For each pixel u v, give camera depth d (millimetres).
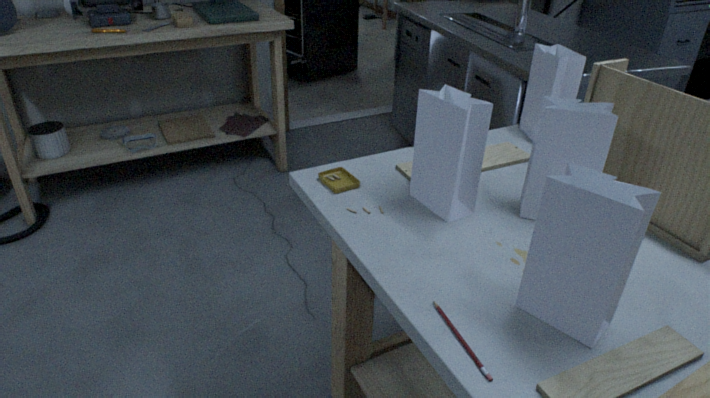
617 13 3861
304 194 1198
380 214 1119
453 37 2372
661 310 880
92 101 2789
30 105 2658
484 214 1129
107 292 2037
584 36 2385
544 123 1008
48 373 1692
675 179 1017
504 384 740
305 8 3957
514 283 933
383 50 5174
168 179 2825
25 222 2436
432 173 1101
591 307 779
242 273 2160
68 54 2163
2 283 2063
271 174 2903
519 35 2305
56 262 2187
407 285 921
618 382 733
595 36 2392
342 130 3451
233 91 3130
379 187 1219
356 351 1454
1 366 1710
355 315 1380
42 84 2639
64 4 2387
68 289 2045
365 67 4669
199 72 2983
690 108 961
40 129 2444
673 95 985
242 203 2633
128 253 2255
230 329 1886
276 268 2194
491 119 2168
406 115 3200
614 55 2116
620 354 778
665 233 1053
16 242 2300
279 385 1680
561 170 1045
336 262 1335
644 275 961
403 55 3019
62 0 2510
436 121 1050
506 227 1088
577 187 729
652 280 949
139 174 2865
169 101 2981
